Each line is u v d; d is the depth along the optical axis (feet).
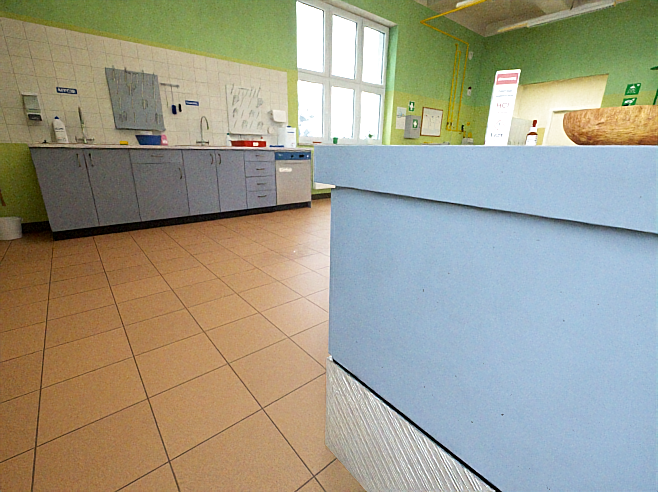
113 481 2.721
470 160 1.383
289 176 14.084
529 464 1.518
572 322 1.268
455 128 25.613
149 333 4.877
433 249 1.713
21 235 9.781
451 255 1.635
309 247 9.231
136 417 3.365
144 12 10.933
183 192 11.327
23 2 9.100
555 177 1.153
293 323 5.216
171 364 4.191
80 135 10.626
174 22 11.564
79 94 10.357
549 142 31.393
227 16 12.661
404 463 2.223
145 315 5.393
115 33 10.574
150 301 5.881
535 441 1.474
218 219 12.623
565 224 1.225
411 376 2.018
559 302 1.291
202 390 3.752
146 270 7.342
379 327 2.167
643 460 1.173
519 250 1.373
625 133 2.846
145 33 11.094
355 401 2.550
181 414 3.412
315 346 4.618
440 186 1.519
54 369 4.065
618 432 1.217
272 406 3.535
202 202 11.854
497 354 1.540
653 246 1.047
